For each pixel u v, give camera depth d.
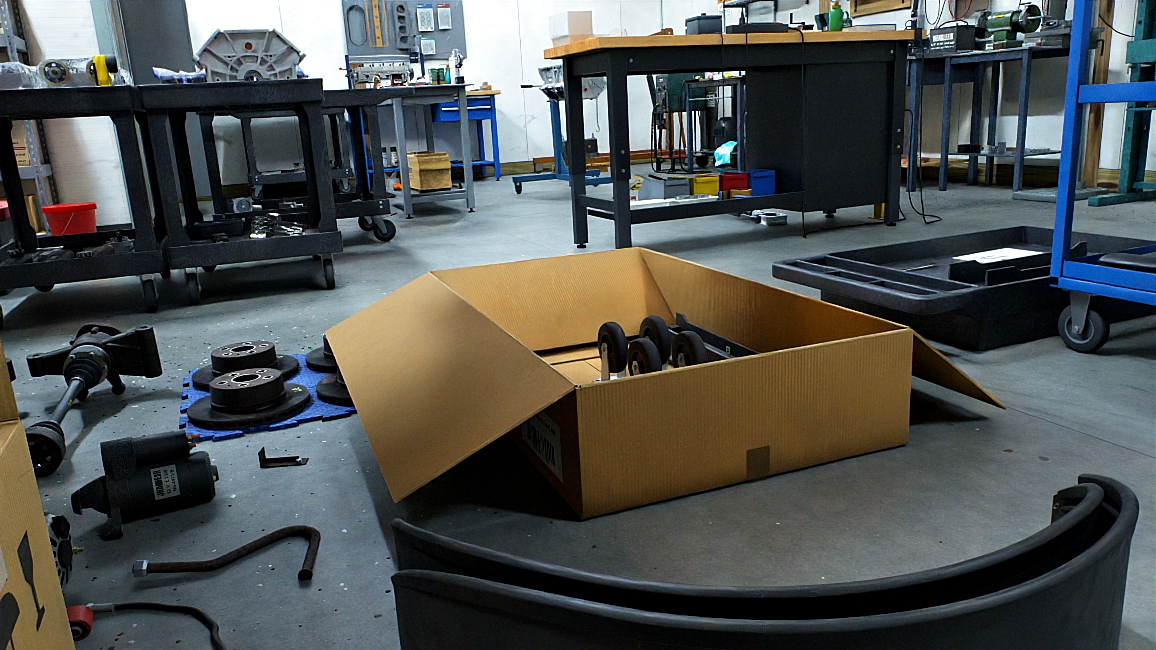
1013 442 1.620
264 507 1.523
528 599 0.667
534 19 9.092
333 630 1.142
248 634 1.144
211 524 1.469
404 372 1.759
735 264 3.534
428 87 5.680
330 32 8.315
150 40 6.457
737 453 1.485
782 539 1.312
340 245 3.412
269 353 2.263
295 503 1.533
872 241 3.897
